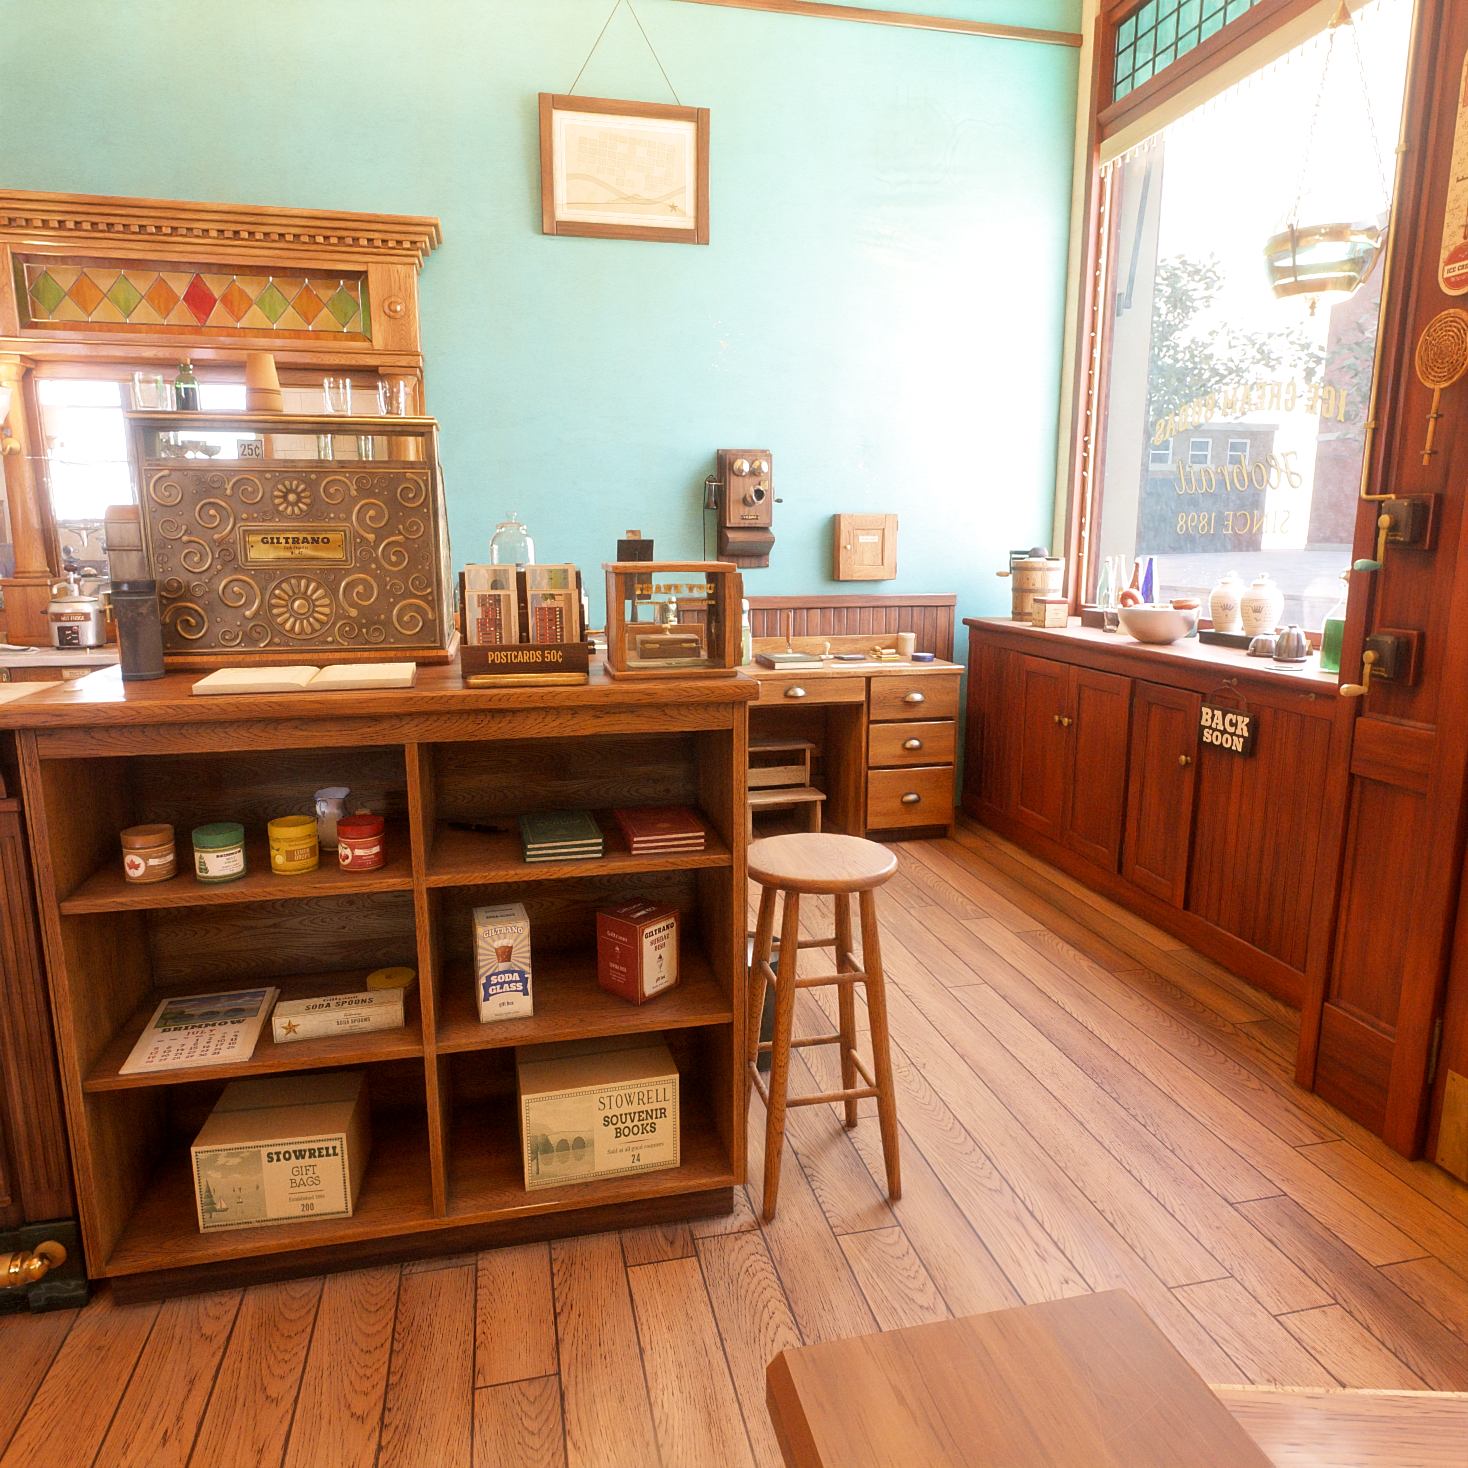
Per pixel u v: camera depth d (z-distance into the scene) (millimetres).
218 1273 1821
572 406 4339
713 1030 2115
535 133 4117
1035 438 4835
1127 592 3640
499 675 1748
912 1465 261
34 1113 1719
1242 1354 1685
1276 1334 1727
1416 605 2158
